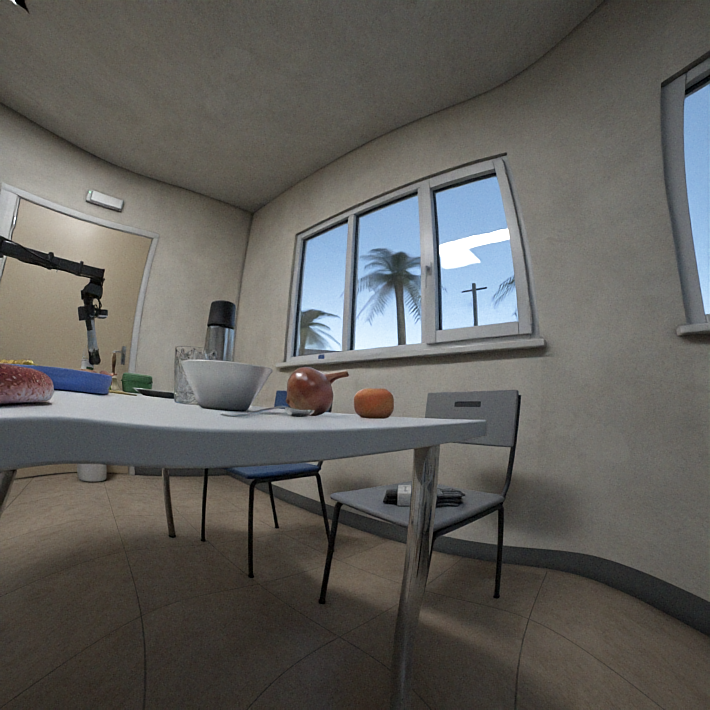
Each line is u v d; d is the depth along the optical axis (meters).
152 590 0.822
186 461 0.169
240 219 3.185
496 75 1.413
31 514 1.224
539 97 1.298
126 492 1.749
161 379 2.541
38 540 1.035
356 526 1.833
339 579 1.169
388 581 1.157
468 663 0.626
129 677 0.582
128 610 0.732
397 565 1.320
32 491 1.462
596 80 1.135
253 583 1.039
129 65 1.431
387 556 1.429
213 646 0.645
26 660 0.643
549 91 1.265
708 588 0.785
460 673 0.601
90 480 1.723
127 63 1.424
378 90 1.641
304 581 1.125
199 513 1.755
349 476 1.925
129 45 1.358
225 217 3.050
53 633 0.686
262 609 0.854
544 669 0.621
